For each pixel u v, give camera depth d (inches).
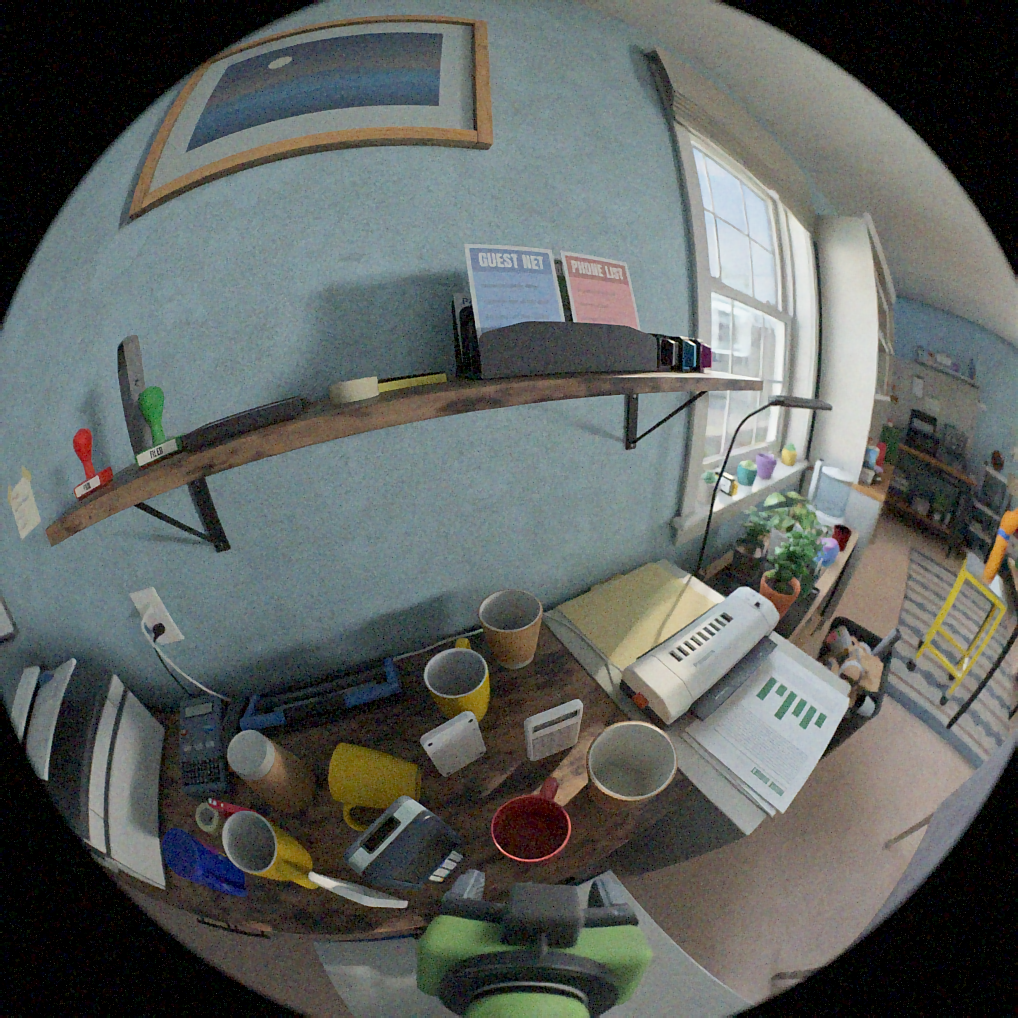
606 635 24.81
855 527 41.84
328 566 18.74
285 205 9.63
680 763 14.74
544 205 15.68
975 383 31.96
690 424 28.68
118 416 8.89
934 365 50.66
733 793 12.01
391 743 16.43
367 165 10.44
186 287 8.81
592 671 21.99
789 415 46.73
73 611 8.22
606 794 10.32
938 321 41.78
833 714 13.69
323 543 18.12
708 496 34.29
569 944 2.09
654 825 17.49
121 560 10.98
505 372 13.24
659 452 28.26
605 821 11.90
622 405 24.41
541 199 15.41
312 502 16.99
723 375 18.14
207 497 13.47
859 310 29.59
